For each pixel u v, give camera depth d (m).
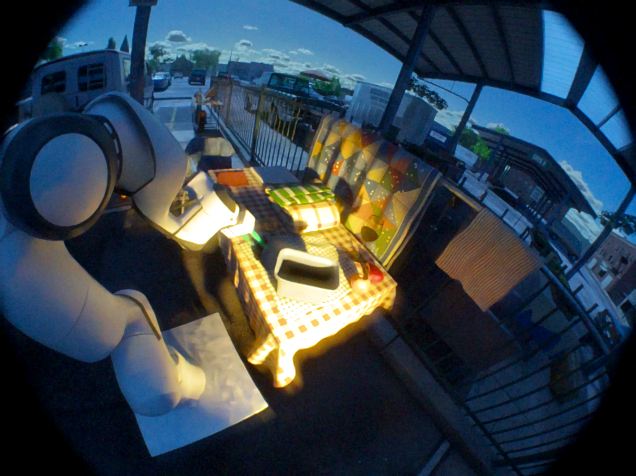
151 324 0.267
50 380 0.360
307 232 1.009
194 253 1.557
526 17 1.304
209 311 1.238
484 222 0.620
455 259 0.742
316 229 1.005
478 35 2.888
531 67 2.758
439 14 2.792
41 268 0.074
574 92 2.183
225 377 0.508
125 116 0.136
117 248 1.281
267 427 0.799
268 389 0.976
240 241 0.837
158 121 0.193
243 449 0.664
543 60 2.089
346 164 1.167
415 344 1.153
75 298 0.110
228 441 0.674
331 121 1.169
